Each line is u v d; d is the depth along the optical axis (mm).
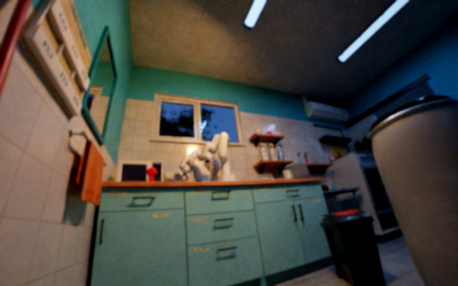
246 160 2478
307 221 1760
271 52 2547
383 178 950
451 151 672
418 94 3920
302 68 2891
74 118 840
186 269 1223
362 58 2779
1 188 431
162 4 1788
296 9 1996
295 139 2999
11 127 457
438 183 681
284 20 2112
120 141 1959
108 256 1086
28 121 523
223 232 1429
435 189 686
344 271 1248
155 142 2111
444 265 638
